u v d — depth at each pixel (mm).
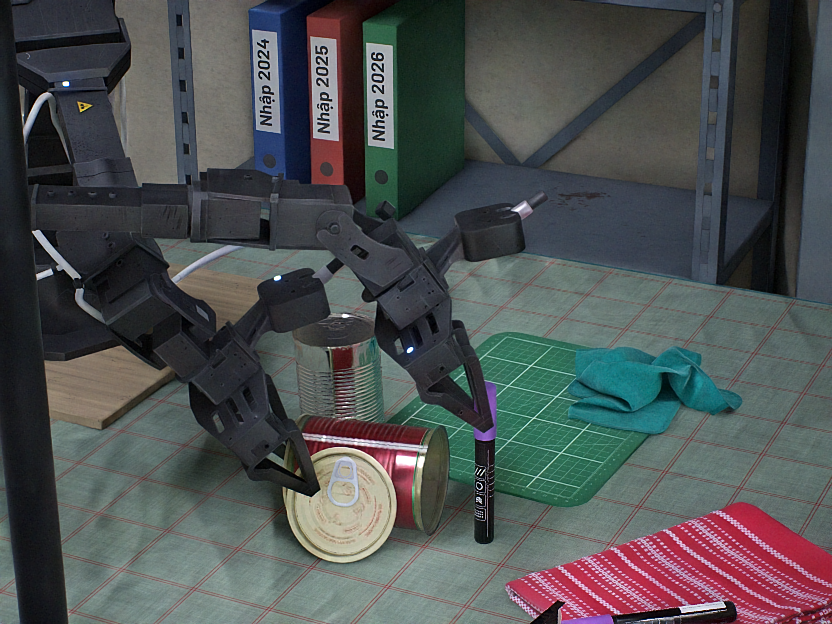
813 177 2433
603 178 3038
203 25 3257
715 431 1729
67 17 1612
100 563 1527
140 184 3435
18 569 700
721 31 2504
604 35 2969
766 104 2891
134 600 1476
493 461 1522
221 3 3226
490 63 3066
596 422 1735
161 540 1559
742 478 1648
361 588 1490
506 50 3046
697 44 2914
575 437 1714
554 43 3008
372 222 1462
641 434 1719
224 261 2109
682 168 2999
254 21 2842
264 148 2918
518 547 1545
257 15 2836
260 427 1436
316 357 1640
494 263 2098
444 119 2974
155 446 1710
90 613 1460
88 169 1509
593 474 1651
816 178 2432
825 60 2370
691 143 2978
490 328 1940
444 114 2970
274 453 1567
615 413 1752
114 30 1614
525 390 1802
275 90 2871
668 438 1717
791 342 1904
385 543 1553
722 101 2539
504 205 1463
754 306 1986
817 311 1973
